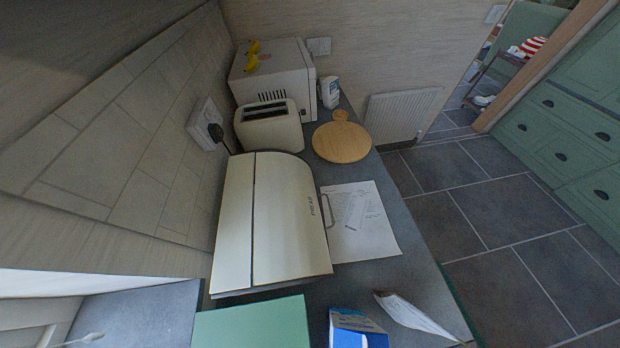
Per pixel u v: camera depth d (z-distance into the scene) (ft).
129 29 0.887
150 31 1.044
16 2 0.468
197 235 1.177
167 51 1.155
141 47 0.931
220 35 2.282
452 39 3.371
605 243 3.860
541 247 3.960
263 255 1.083
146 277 0.789
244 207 1.277
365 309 1.325
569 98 4.126
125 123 0.781
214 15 2.160
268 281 0.997
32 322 0.796
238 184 1.405
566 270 3.623
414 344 1.175
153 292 1.032
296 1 2.532
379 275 1.460
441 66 3.857
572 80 4.009
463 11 2.965
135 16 0.937
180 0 1.439
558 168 4.604
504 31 6.676
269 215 1.253
